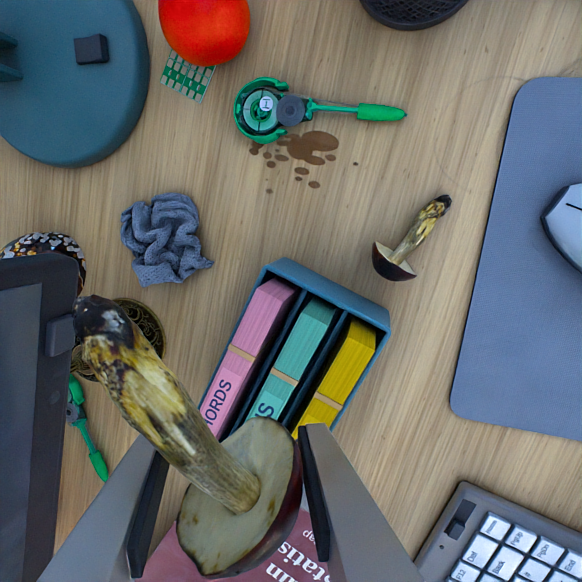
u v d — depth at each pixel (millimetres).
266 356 312
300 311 295
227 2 236
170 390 84
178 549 351
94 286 346
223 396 249
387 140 270
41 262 134
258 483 91
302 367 233
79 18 279
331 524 72
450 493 312
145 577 367
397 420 309
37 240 320
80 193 331
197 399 346
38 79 294
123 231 307
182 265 306
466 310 281
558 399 275
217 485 84
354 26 260
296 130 282
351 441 322
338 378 229
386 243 284
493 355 279
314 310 239
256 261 308
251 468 96
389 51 258
